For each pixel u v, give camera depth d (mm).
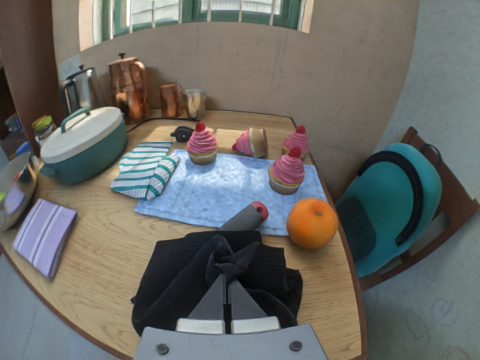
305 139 330
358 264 388
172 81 506
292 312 135
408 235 238
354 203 433
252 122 497
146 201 242
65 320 75
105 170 291
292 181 250
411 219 239
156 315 110
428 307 171
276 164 266
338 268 185
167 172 275
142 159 311
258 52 438
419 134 373
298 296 148
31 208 174
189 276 144
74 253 154
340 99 514
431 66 236
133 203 241
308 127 606
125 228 206
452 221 193
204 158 301
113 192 252
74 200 222
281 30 383
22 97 225
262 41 413
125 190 241
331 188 832
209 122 476
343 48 389
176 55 445
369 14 274
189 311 124
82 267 144
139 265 171
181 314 120
